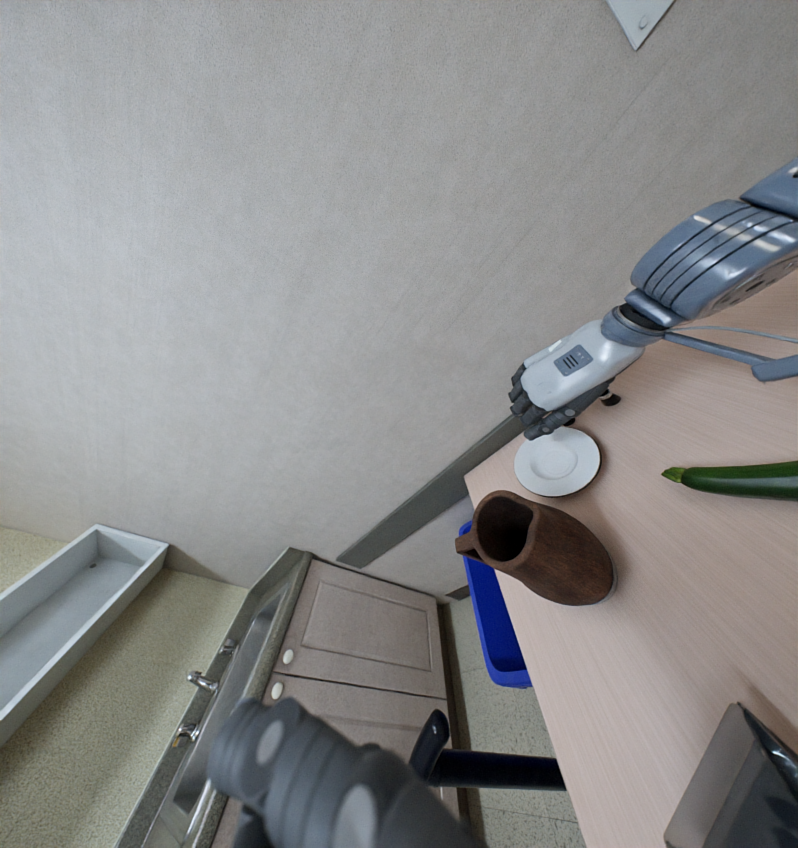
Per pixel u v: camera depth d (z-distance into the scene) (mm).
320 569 967
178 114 312
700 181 333
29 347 504
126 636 904
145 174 346
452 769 322
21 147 334
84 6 269
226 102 305
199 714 857
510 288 414
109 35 279
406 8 263
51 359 518
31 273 424
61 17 273
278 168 338
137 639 912
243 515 837
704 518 263
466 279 409
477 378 513
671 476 288
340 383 530
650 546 286
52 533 950
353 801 63
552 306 428
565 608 320
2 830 592
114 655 859
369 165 334
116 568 1011
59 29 278
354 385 532
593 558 265
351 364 503
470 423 581
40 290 439
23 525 922
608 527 330
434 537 881
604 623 283
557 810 621
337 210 362
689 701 213
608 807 217
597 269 395
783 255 160
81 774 687
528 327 450
